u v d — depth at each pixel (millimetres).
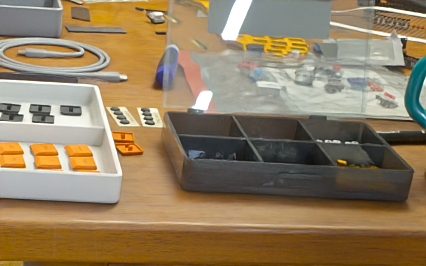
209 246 603
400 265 621
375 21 1140
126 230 594
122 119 767
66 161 668
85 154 673
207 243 602
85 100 782
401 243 614
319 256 612
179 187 650
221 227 600
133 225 594
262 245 606
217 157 677
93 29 1023
